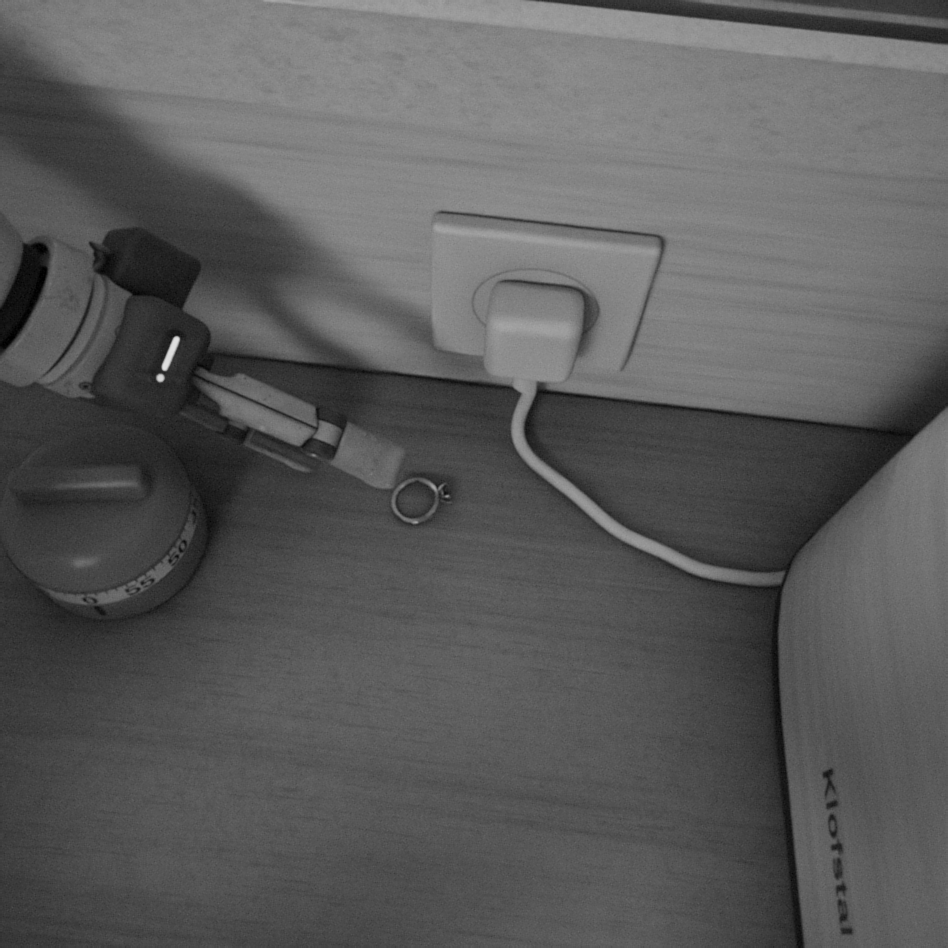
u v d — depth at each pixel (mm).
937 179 313
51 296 275
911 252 345
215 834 358
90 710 377
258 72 301
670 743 378
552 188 338
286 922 345
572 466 435
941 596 257
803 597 361
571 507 425
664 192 333
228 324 440
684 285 377
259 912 346
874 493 318
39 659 386
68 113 333
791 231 343
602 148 319
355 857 355
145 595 379
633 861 358
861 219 333
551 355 369
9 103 332
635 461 437
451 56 287
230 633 394
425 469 432
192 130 333
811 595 353
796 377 424
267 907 347
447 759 373
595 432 444
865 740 294
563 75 289
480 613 401
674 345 413
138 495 360
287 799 364
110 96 324
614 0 295
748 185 326
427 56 288
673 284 377
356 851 356
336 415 337
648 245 347
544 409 448
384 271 391
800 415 451
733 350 411
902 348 396
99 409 441
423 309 411
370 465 353
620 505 426
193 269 317
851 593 315
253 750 372
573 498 423
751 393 439
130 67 306
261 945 341
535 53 283
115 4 285
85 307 282
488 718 381
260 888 350
